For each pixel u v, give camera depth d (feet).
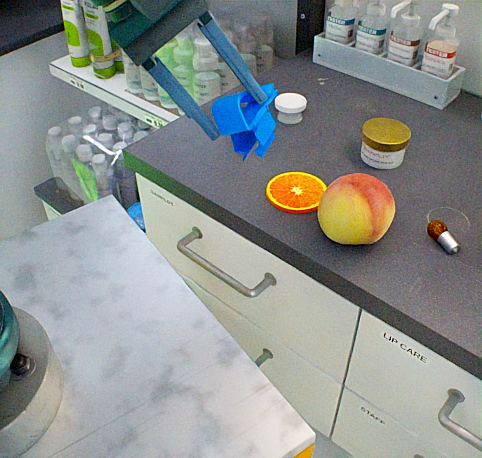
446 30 2.553
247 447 1.410
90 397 1.525
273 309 2.345
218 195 2.240
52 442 1.420
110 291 1.825
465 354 1.667
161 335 1.688
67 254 1.960
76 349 1.650
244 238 2.210
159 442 1.423
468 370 1.695
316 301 2.092
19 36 4.415
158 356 1.630
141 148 2.507
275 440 1.424
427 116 2.689
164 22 1.469
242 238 2.216
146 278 1.867
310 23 3.204
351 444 2.516
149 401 1.516
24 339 1.498
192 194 2.290
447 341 1.695
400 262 1.941
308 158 2.424
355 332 2.059
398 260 1.949
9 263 1.929
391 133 2.302
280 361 2.555
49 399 1.430
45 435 1.435
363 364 2.098
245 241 2.213
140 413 1.488
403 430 2.149
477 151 2.457
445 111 2.726
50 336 1.687
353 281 1.878
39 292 1.824
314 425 2.674
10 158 4.862
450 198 2.205
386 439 2.276
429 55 2.653
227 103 1.660
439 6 2.729
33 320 1.549
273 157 2.434
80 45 3.924
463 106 2.766
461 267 1.916
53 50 4.686
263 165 2.390
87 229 2.058
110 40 3.825
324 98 2.827
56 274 1.886
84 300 1.797
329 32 2.998
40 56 4.614
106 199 2.190
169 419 1.474
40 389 1.381
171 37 1.496
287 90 2.895
